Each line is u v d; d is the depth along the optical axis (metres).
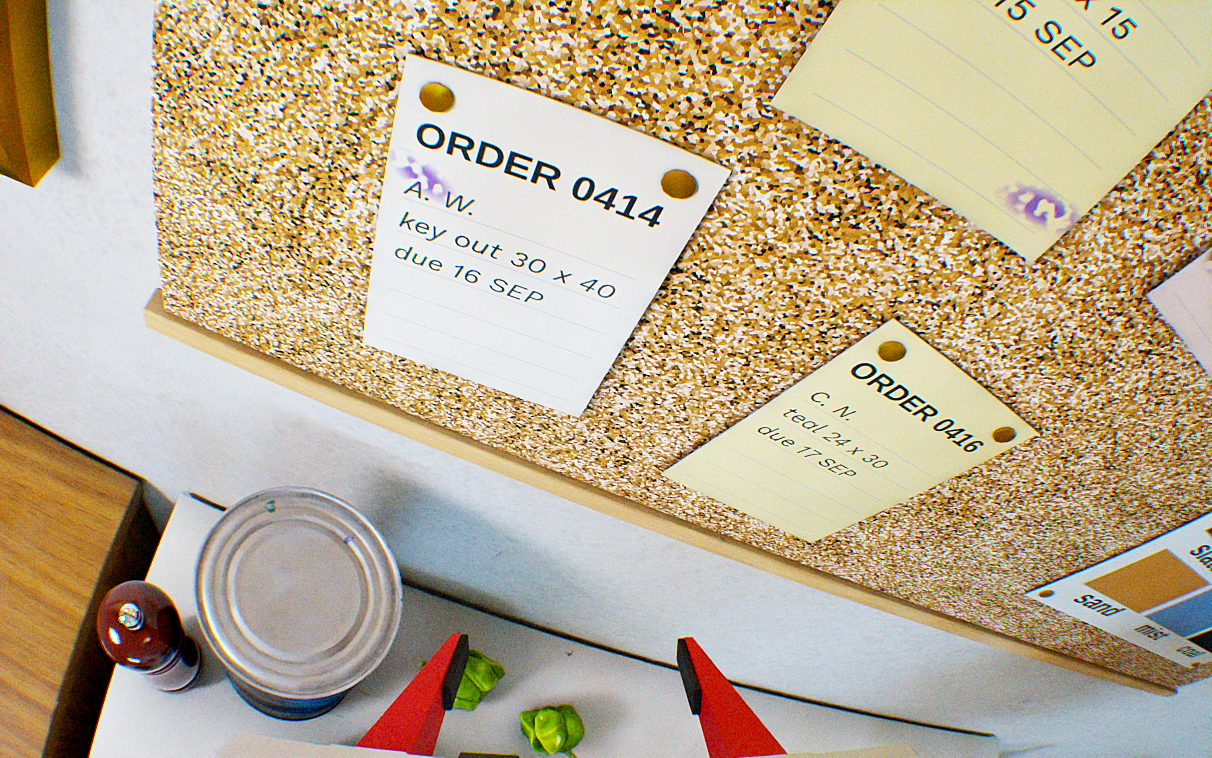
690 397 0.256
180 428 0.393
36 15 0.149
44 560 0.416
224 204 0.210
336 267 0.230
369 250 0.220
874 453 0.260
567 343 0.239
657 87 0.157
